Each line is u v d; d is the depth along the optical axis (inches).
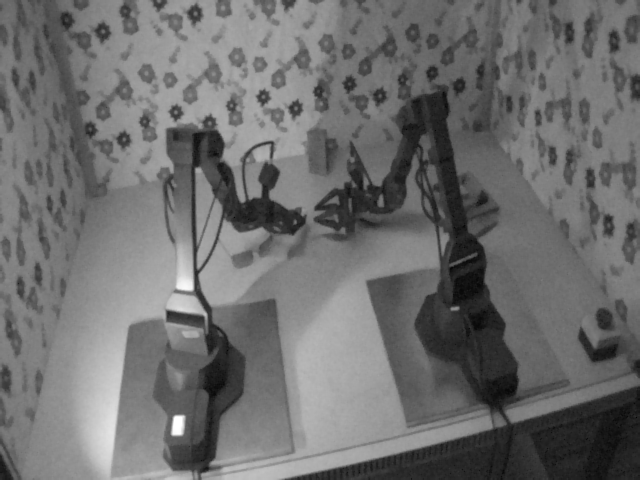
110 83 65.34
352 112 72.95
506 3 66.28
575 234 57.21
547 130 60.61
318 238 61.67
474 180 66.31
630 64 44.65
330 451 42.89
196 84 67.50
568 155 56.82
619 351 47.43
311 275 57.45
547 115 60.18
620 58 45.90
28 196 50.40
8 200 45.83
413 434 43.55
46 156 56.10
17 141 48.78
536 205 63.60
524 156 67.02
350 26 67.50
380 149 74.32
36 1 55.90
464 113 75.78
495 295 52.86
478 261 47.44
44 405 47.14
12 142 47.63
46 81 57.68
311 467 42.08
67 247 60.19
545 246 58.33
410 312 52.06
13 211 46.68
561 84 56.38
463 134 76.05
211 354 45.21
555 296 52.96
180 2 62.54
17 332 45.00
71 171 64.04
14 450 41.57
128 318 54.52
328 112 72.37
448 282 46.83
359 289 55.54
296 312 53.82
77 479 41.81
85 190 68.99
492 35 69.79
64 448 43.90
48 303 52.85
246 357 49.40
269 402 45.80
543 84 60.15
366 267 57.79
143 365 49.31
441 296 48.30
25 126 50.96
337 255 59.43
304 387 47.41
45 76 57.46
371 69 70.59
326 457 42.62
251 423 44.41
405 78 71.95
